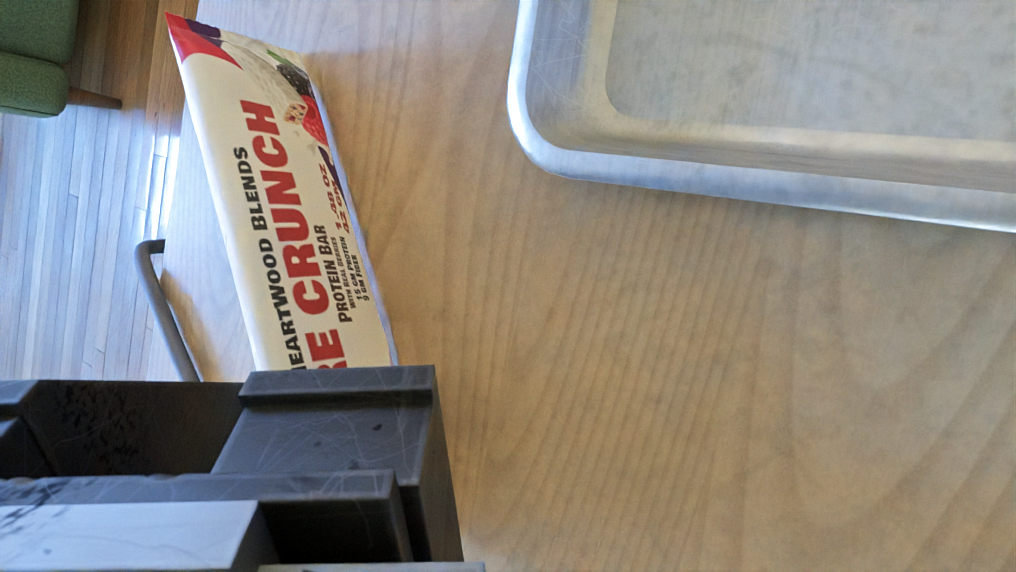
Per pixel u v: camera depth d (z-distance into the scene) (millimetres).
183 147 259
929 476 125
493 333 179
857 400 131
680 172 132
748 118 140
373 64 202
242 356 241
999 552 119
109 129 1775
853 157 126
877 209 113
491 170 179
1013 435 118
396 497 74
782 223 138
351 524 73
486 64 179
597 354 162
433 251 190
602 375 162
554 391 169
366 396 88
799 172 120
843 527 133
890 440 128
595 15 157
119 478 76
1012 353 118
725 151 137
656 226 153
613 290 160
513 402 176
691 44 147
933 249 124
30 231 2051
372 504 71
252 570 70
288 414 88
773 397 140
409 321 196
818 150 131
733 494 145
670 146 143
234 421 154
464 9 183
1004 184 107
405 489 77
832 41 131
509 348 177
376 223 202
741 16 141
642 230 155
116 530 70
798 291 137
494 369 179
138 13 1683
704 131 145
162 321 258
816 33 133
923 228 125
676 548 152
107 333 1803
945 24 121
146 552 67
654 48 152
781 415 139
